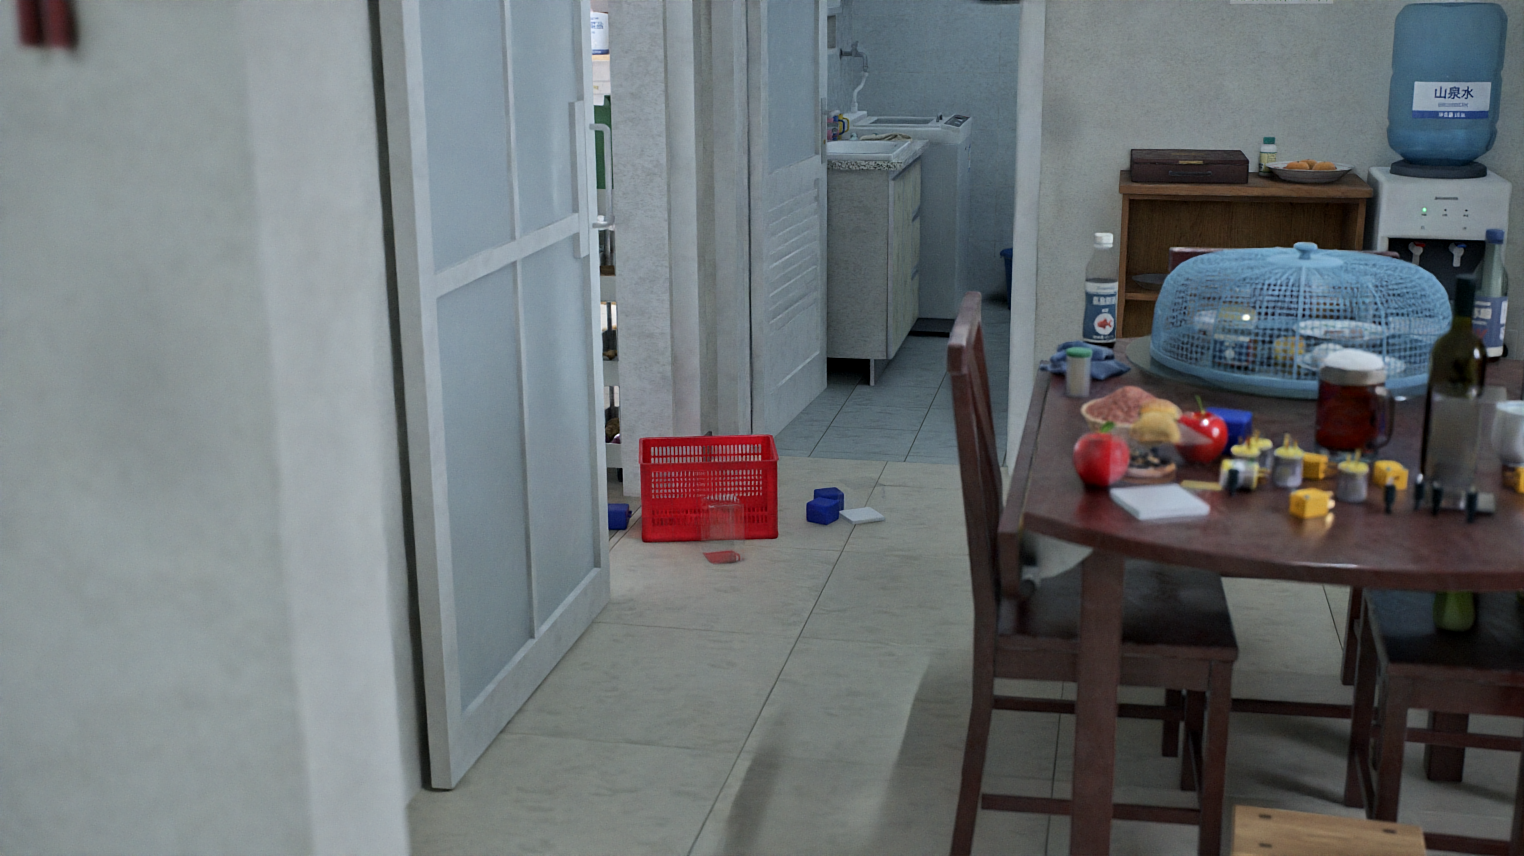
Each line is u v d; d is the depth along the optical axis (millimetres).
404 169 2820
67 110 1068
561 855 2896
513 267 3347
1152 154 4548
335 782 1206
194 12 1032
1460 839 2598
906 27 7527
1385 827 2473
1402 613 2729
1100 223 4819
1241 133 4673
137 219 1077
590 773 3193
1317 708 3162
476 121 3130
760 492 4471
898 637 3833
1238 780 3138
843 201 6023
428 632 3042
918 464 5181
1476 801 3048
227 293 1077
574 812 3045
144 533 1138
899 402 5932
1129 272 4816
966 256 7257
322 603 1173
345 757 1220
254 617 1137
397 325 2942
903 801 3073
